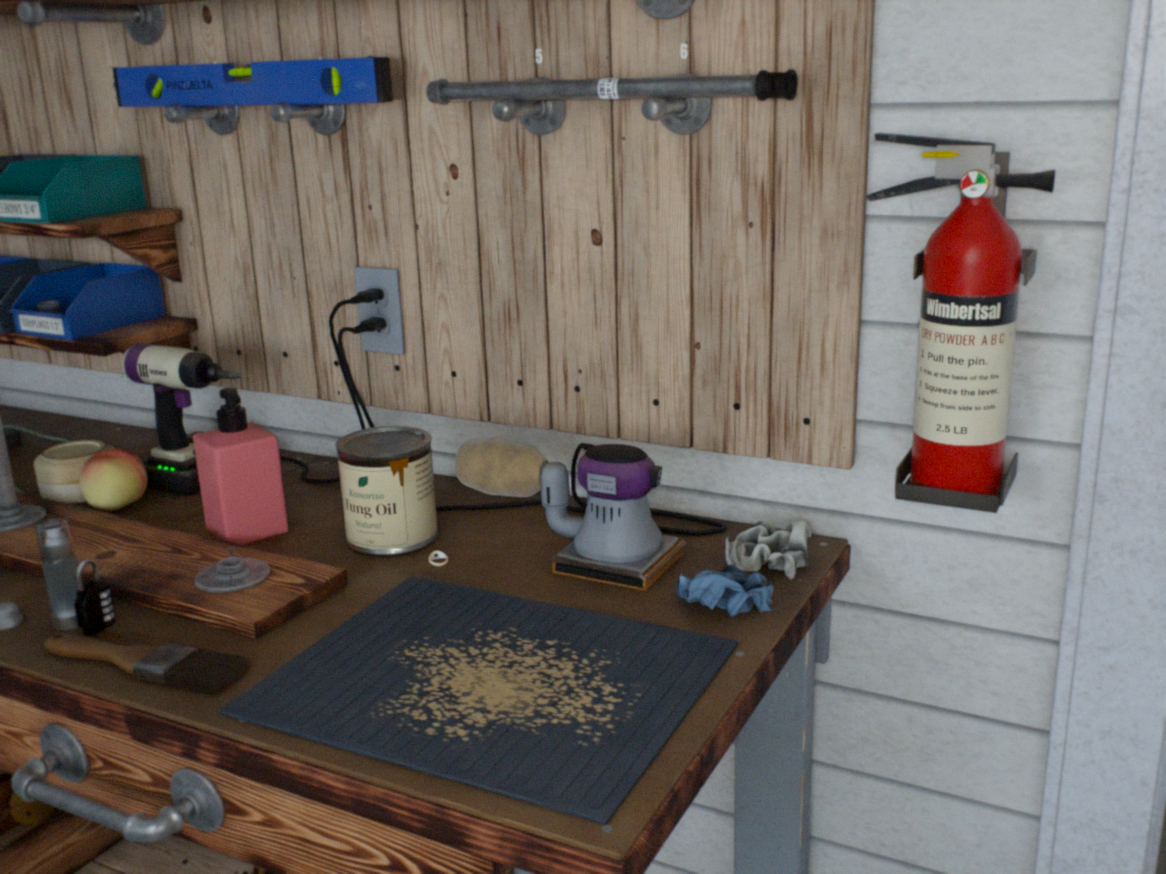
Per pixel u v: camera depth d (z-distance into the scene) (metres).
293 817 1.000
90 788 1.136
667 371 1.355
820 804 1.457
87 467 1.463
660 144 1.276
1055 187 1.120
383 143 1.448
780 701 1.369
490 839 0.866
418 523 1.325
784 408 1.300
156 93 1.532
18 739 1.172
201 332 1.695
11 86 1.729
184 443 1.562
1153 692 1.205
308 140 1.501
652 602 1.189
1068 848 1.301
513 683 1.035
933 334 1.120
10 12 1.626
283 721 0.987
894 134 1.119
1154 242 1.081
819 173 1.204
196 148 1.595
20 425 1.869
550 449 1.490
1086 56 1.075
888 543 1.310
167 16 1.549
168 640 1.144
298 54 1.468
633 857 0.827
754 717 1.393
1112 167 1.076
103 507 1.468
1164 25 1.026
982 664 1.300
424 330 1.504
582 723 0.969
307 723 0.983
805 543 1.243
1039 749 1.299
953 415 1.127
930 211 1.182
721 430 1.345
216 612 1.158
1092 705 1.240
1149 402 1.124
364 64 1.358
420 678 1.049
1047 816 1.296
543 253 1.389
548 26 1.297
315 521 1.432
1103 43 1.066
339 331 1.457
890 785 1.402
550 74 1.313
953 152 1.071
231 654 1.081
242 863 1.822
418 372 1.529
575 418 1.435
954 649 1.311
